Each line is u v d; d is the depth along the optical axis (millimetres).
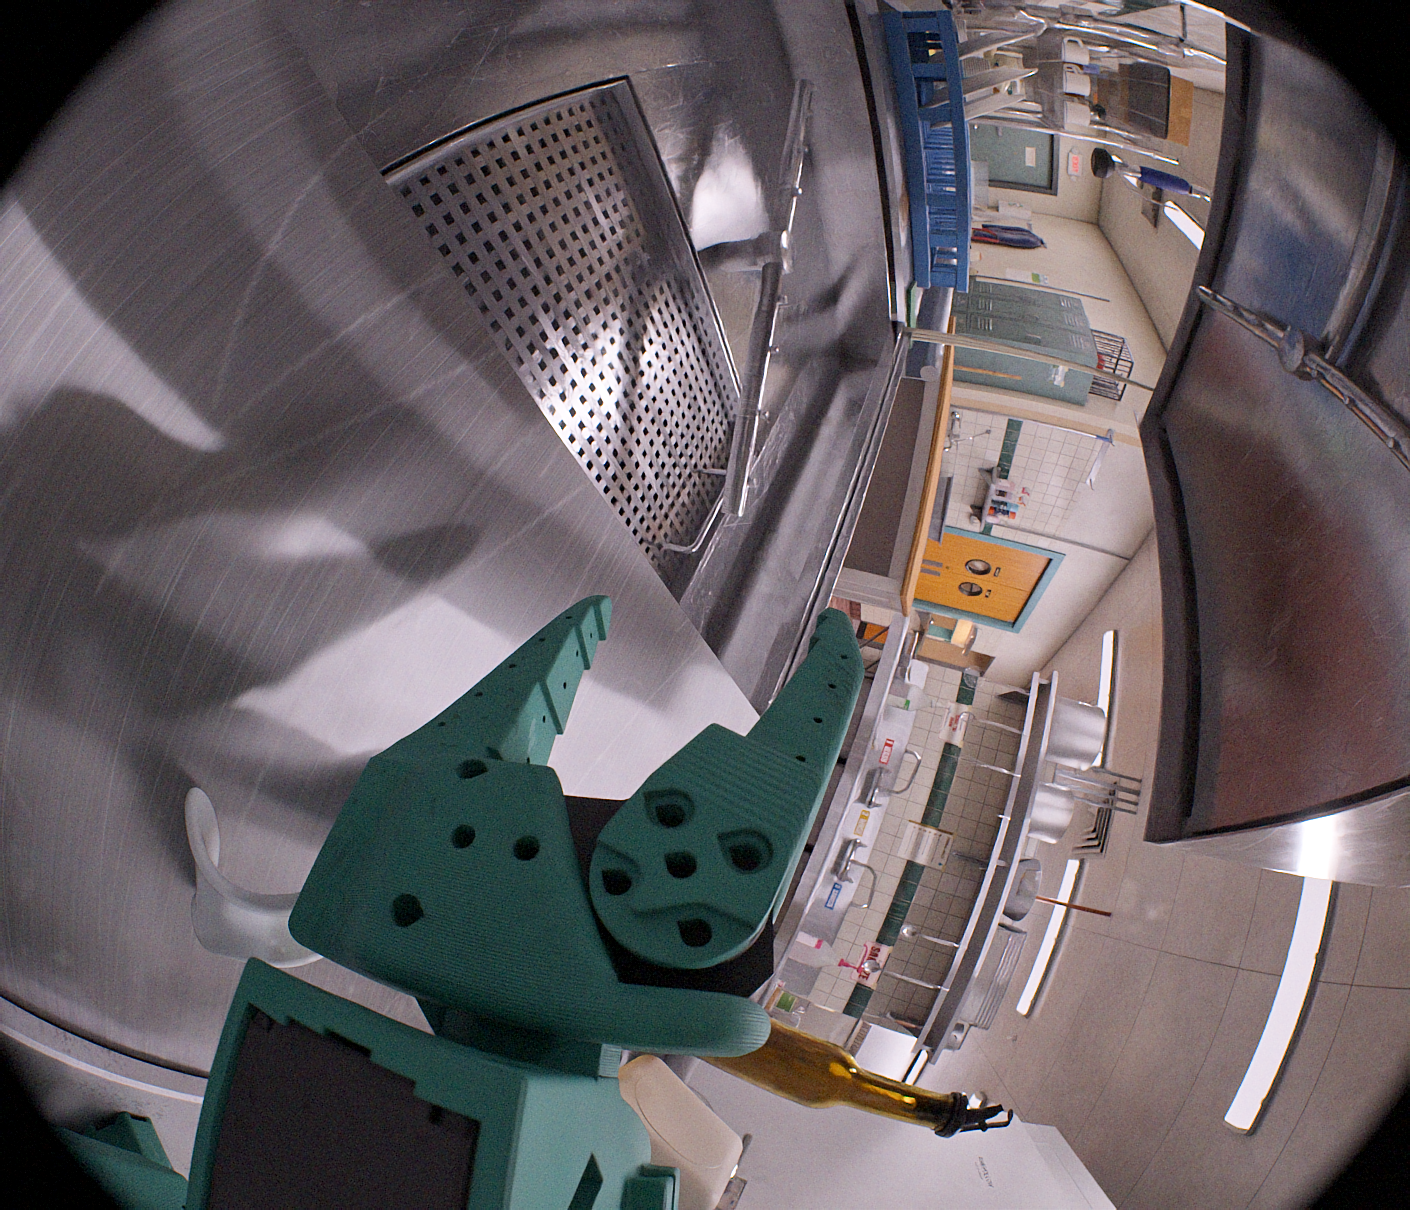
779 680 426
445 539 108
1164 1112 567
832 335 676
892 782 2449
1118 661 2891
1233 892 932
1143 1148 512
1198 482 388
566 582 154
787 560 581
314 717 84
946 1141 751
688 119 249
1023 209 3608
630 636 196
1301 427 180
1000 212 3636
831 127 387
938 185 667
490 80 122
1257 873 841
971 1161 636
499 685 86
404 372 84
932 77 359
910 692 2500
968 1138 759
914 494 1586
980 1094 1905
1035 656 4960
